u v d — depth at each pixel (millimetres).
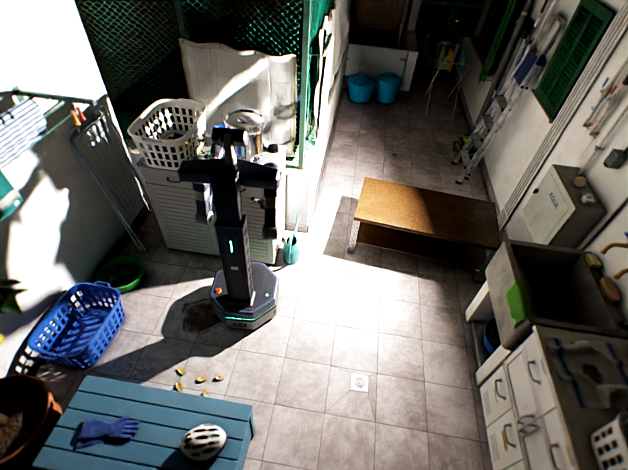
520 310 2019
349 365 2632
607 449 1480
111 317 2564
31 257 2332
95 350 2471
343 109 5342
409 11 5854
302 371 2583
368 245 3468
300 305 2962
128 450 1786
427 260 3376
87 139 2600
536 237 2670
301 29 6389
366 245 3466
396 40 6278
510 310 2135
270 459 2197
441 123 5213
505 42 4328
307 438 2287
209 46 2510
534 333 1903
